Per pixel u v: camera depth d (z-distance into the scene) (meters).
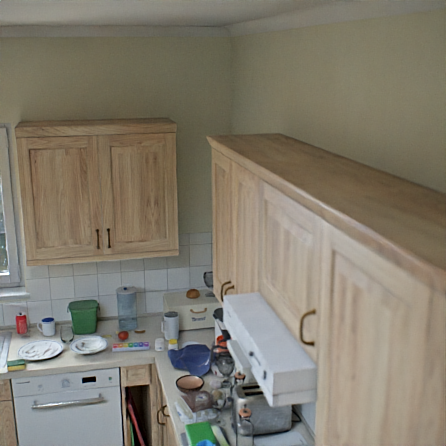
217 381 3.200
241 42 3.621
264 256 2.224
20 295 3.901
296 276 1.892
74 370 3.481
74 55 3.657
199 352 3.582
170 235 3.700
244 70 3.596
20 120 3.673
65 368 3.466
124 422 3.679
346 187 1.765
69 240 3.571
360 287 1.453
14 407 3.529
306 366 1.761
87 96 3.730
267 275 2.206
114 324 4.013
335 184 1.807
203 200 4.051
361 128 2.160
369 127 2.100
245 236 2.461
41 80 3.648
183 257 4.104
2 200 3.861
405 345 1.268
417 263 1.144
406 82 1.844
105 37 3.673
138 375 3.607
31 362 3.508
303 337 1.860
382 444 1.384
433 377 1.157
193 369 3.403
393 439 1.336
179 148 3.934
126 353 3.617
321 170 2.031
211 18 3.032
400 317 1.275
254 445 2.745
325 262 1.653
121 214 3.603
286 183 1.850
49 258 3.566
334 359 1.634
